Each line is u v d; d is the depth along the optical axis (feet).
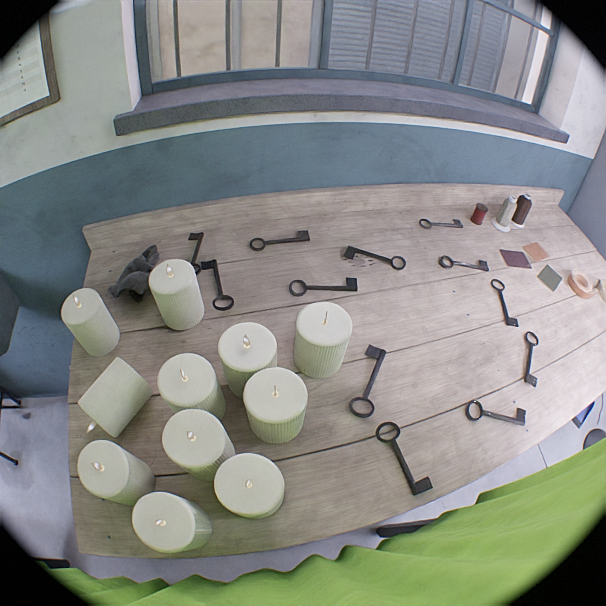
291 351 2.054
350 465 1.609
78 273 2.754
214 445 1.306
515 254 2.776
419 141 2.617
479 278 2.546
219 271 2.446
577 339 2.162
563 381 1.912
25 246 2.310
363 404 1.844
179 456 1.255
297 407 1.446
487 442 1.665
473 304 2.361
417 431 1.735
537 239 3.003
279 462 1.609
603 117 2.543
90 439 1.558
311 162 2.584
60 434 3.940
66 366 3.791
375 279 2.469
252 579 1.155
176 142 2.153
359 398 1.839
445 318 2.265
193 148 2.231
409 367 2.007
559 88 2.420
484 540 0.653
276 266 2.503
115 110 1.803
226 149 2.314
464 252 2.740
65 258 2.577
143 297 2.150
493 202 3.300
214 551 1.254
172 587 0.972
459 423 1.758
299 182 2.708
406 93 2.285
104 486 1.106
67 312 1.688
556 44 2.108
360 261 2.577
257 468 1.256
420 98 2.235
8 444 3.569
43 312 2.962
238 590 0.950
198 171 2.391
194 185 2.474
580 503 0.505
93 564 2.710
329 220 2.889
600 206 3.222
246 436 1.692
